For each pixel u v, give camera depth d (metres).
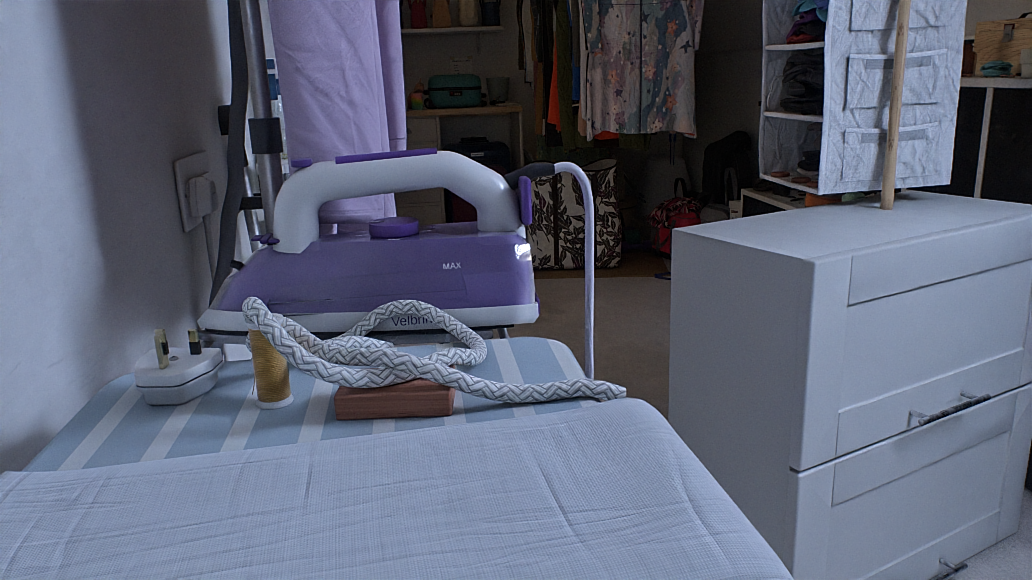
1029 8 2.292
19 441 0.541
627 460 0.390
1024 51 1.915
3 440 0.521
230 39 0.944
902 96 1.653
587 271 0.692
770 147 1.964
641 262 4.414
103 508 0.369
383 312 0.620
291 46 0.645
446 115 5.223
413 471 0.392
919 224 1.519
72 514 0.365
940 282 1.462
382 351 0.473
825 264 1.276
